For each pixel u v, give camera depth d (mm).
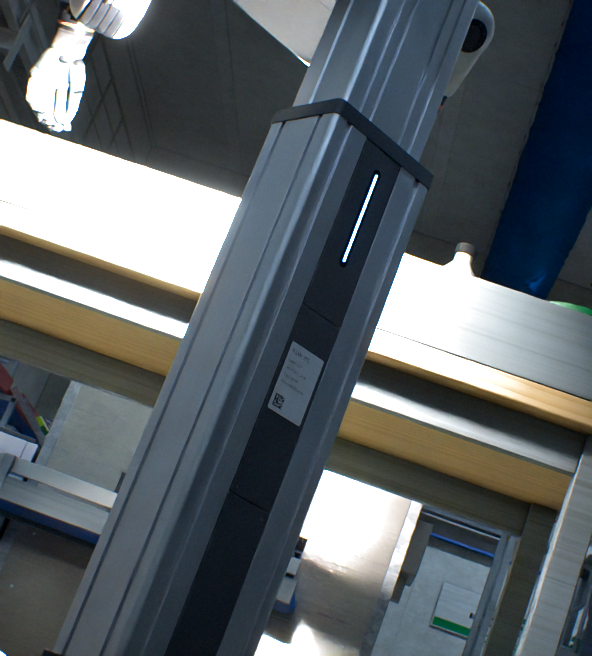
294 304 1366
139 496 1320
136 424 4529
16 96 16672
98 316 2163
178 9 19045
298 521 1369
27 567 4368
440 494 2300
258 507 1339
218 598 1300
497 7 16263
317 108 1432
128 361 2366
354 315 1422
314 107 1437
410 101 1501
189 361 1373
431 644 20953
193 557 1281
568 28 14071
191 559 1279
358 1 1515
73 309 2177
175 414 1345
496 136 19194
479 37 1846
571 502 1799
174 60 20533
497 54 17220
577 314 1855
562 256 18965
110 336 2252
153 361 2304
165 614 1259
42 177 1923
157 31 19867
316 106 1435
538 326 1850
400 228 1473
